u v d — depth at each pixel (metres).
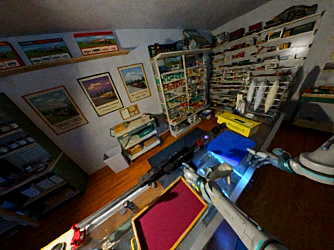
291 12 1.351
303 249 0.692
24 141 1.190
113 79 1.732
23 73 1.113
